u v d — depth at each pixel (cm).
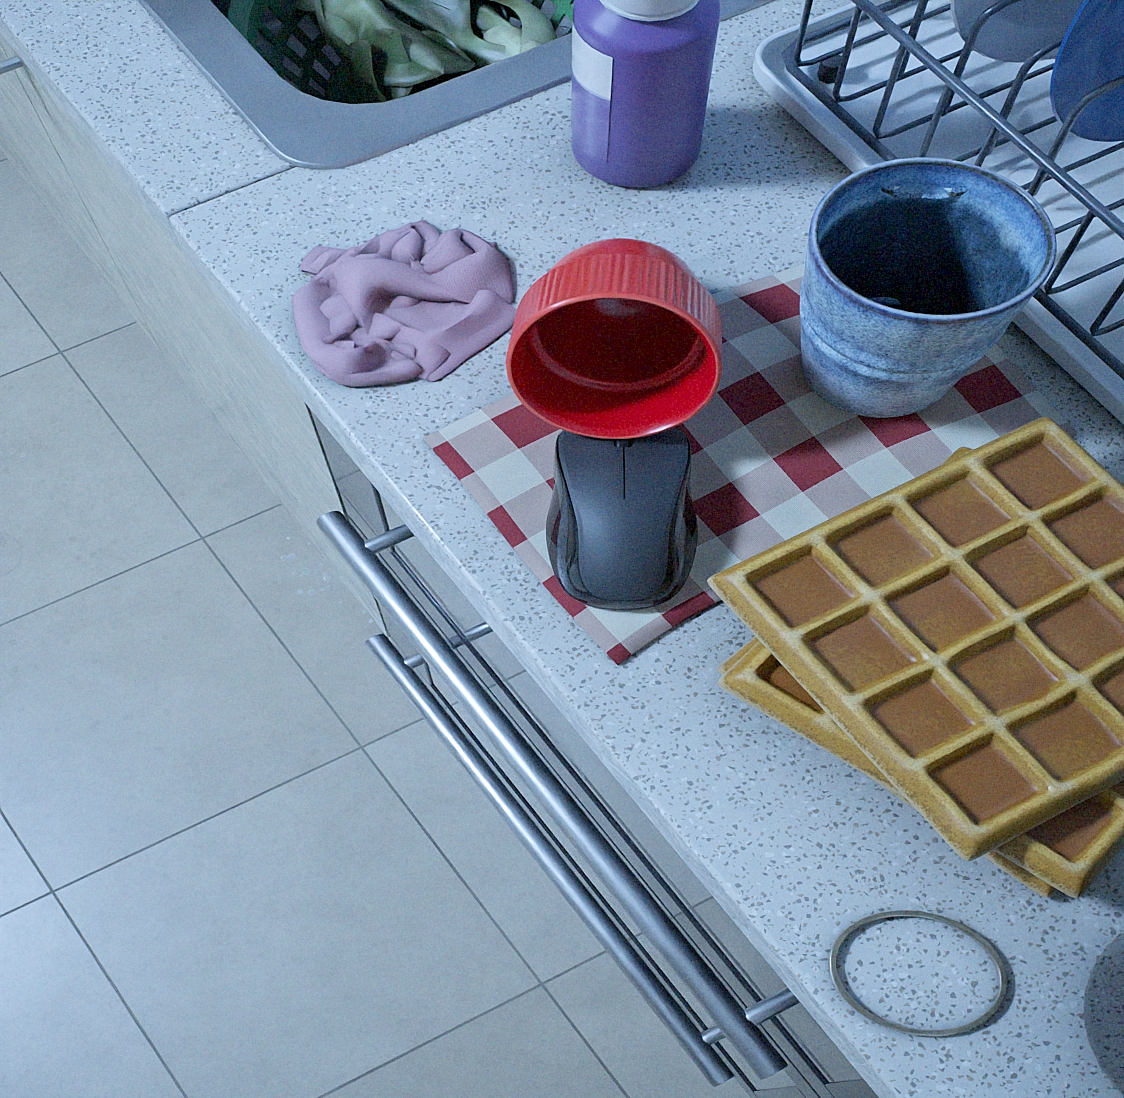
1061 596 65.4
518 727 106.1
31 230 178.4
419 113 81.8
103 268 155.0
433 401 74.9
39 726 153.4
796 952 63.9
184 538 162.0
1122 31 71.7
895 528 67.4
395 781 151.0
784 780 67.0
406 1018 141.7
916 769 62.2
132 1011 142.0
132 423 167.7
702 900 95.6
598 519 68.3
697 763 67.3
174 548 161.5
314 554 161.2
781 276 77.5
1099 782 62.1
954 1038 62.5
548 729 100.2
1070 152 80.6
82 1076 139.7
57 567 160.6
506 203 79.7
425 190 80.1
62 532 162.3
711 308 68.6
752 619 65.5
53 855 148.1
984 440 73.6
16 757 152.1
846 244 69.9
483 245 77.5
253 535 162.1
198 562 160.8
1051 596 65.4
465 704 83.5
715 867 65.4
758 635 65.6
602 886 130.8
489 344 76.2
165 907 146.0
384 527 100.8
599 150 77.5
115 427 167.5
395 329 75.5
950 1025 62.7
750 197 79.9
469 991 142.7
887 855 65.6
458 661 84.5
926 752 63.0
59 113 109.7
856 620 65.6
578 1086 139.2
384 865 147.6
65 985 143.0
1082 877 62.0
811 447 73.5
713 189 80.1
